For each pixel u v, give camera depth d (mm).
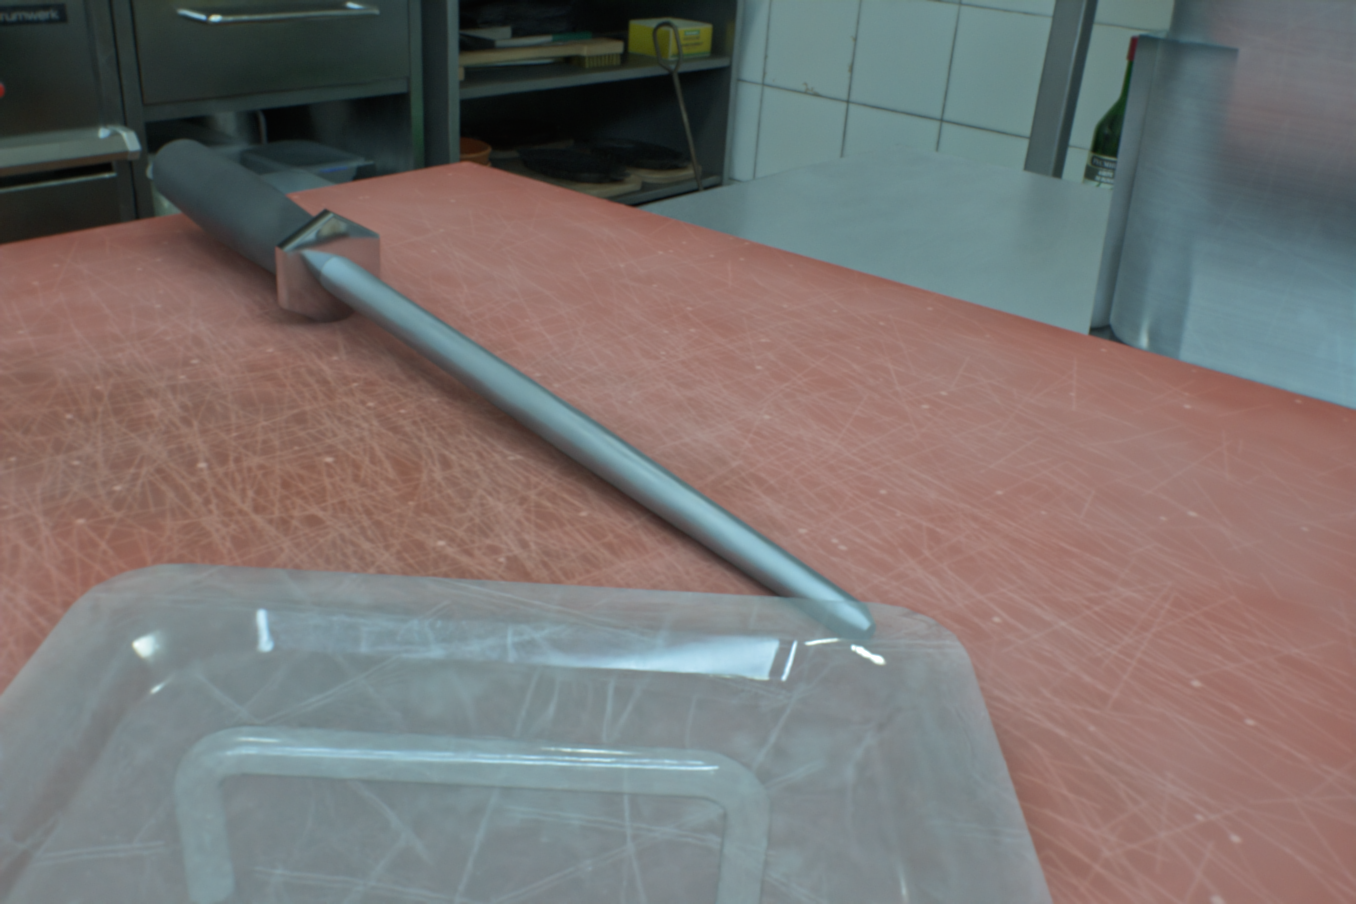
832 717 238
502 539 290
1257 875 208
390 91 1858
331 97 1780
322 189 555
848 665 254
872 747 231
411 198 552
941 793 211
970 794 208
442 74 1906
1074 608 280
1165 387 409
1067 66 1495
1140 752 235
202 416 337
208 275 440
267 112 2120
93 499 293
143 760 214
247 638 247
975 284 649
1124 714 246
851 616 259
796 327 436
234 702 224
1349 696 257
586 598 269
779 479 328
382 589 250
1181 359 552
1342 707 253
